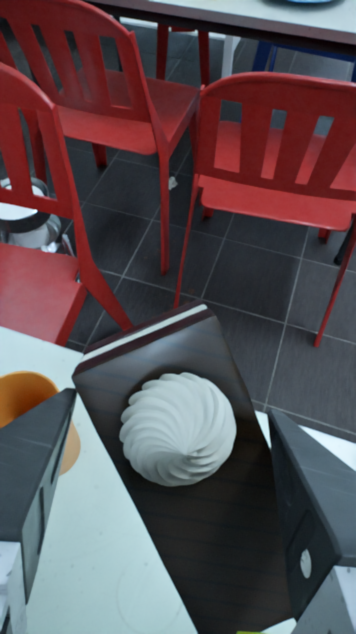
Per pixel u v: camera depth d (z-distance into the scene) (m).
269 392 1.243
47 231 1.222
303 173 1.120
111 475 0.408
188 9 0.965
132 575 0.364
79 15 0.832
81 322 1.373
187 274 1.480
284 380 1.262
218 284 1.456
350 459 0.416
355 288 1.447
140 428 0.116
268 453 0.142
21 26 0.903
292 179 0.872
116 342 0.156
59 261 0.951
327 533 0.096
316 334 1.348
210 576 0.148
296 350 1.317
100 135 1.205
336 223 1.015
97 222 1.617
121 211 1.652
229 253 1.533
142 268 1.495
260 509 0.145
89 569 0.366
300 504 0.112
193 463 0.117
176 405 0.116
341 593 0.088
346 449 0.422
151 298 1.424
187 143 1.882
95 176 1.762
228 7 0.956
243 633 0.075
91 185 1.732
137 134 1.211
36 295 0.904
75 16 0.837
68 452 0.373
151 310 1.398
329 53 1.509
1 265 0.948
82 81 1.359
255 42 2.375
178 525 0.143
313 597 0.100
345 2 0.968
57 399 0.134
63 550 0.374
